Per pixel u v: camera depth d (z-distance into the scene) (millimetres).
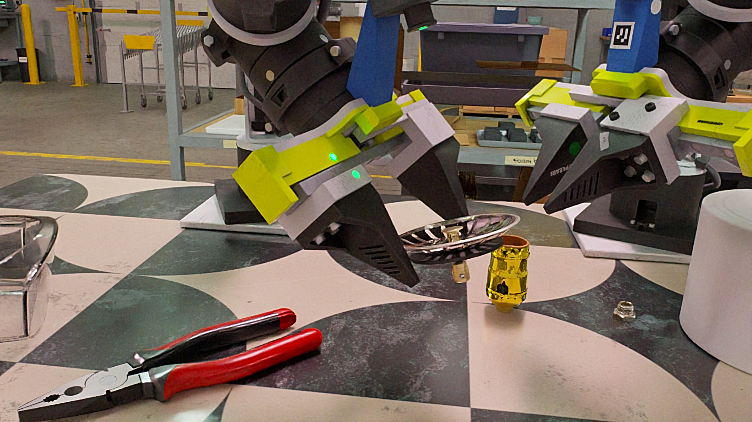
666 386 441
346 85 371
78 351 463
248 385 428
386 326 513
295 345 455
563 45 6141
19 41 9217
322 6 399
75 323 503
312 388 427
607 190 388
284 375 441
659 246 674
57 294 551
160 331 494
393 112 376
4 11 9127
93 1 8890
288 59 368
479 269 632
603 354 480
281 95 374
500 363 464
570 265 649
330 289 577
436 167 414
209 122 1984
